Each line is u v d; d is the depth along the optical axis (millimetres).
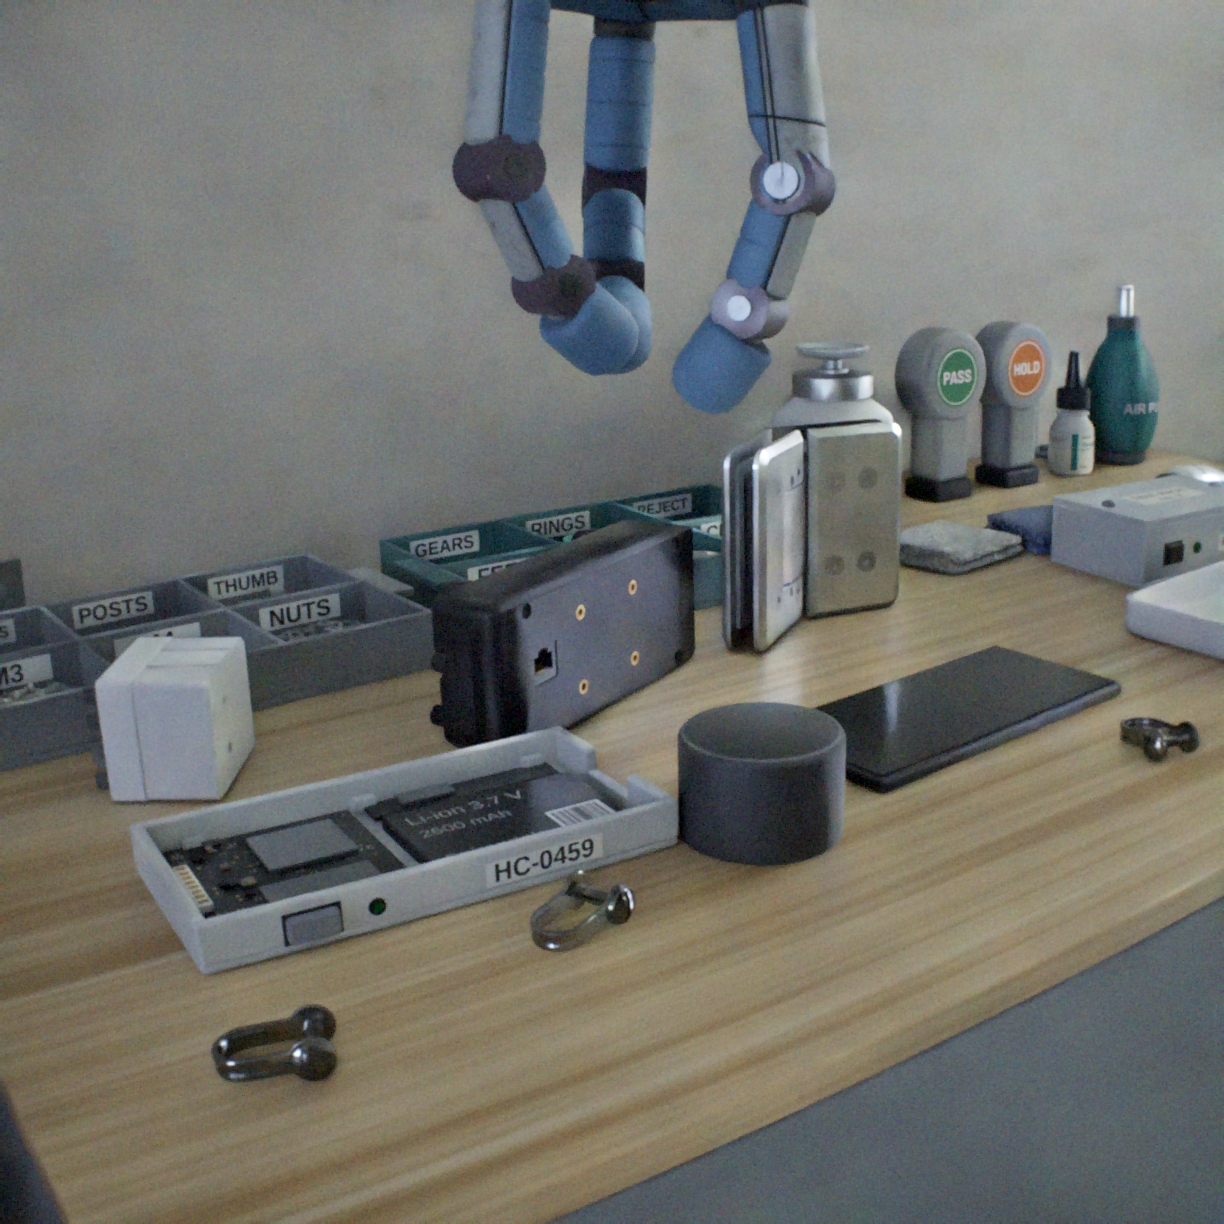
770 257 373
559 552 604
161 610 712
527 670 550
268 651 608
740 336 379
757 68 365
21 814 514
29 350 715
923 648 662
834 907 439
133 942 426
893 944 416
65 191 706
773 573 658
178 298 752
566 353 393
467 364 854
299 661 617
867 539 705
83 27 690
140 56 710
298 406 803
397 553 755
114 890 458
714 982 401
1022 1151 431
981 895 441
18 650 612
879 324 1020
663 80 881
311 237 784
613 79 416
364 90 780
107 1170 323
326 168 779
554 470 902
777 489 652
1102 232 1130
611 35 415
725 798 464
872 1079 381
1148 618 657
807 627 696
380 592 686
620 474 929
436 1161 328
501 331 861
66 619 685
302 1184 320
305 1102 350
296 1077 361
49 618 661
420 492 856
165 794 521
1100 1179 463
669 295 919
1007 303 1087
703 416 955
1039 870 455
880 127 982
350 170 787
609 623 594
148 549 774
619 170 423
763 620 656
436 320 836
